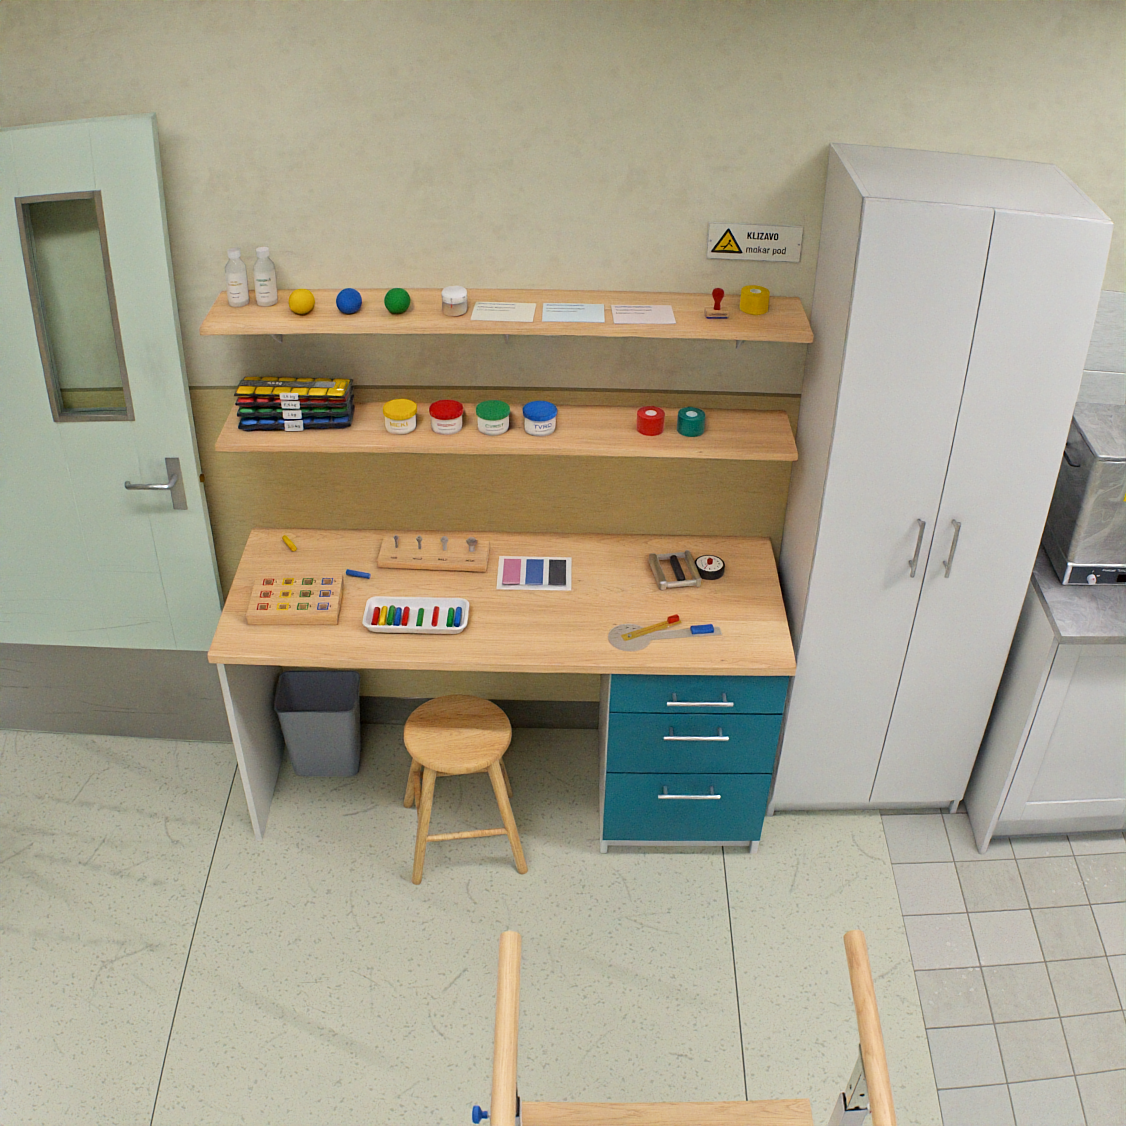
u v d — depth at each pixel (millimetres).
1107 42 2730
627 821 3520
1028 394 2869
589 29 2772
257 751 3578
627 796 3459
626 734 3316
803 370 3313
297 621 3248
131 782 3785
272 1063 2994
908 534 3113
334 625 3260
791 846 3660
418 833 3436
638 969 3292
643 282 3167
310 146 2940
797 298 3176
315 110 2884
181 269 3129
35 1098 2818
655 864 3600
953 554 3096
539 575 3452
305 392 3179
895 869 3583
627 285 3172
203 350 3273
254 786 3535
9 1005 3051
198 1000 3138
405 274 3152
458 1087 2970
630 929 3404
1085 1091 2914
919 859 3614
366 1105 2911
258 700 3594
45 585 3565
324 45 2784
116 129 2747
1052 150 2917
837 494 3044
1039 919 3411
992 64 2790
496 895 3493
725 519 3599
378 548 3542
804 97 2865
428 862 3584
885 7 2718
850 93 2855
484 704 3486
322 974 3240
